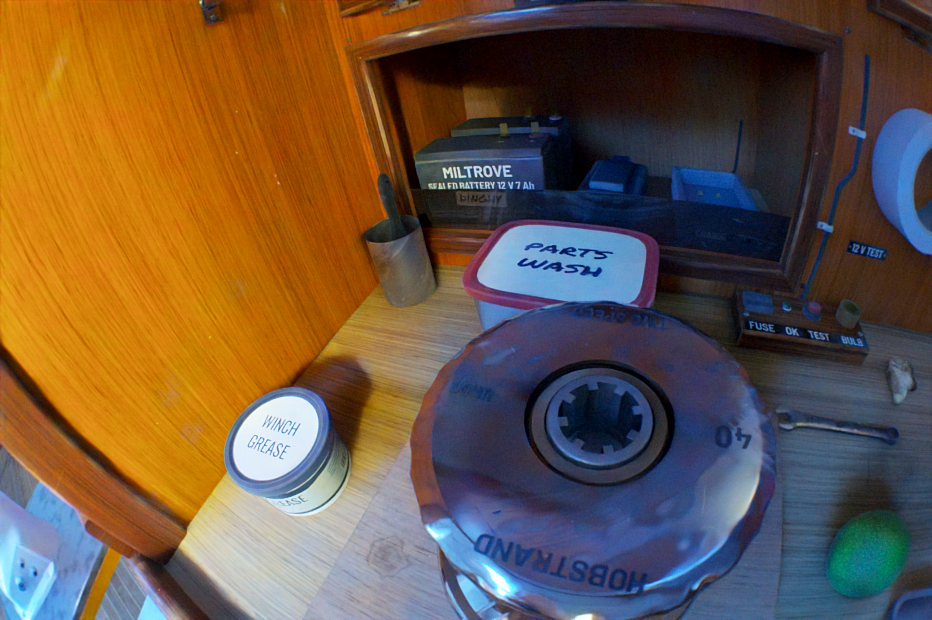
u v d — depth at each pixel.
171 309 0.241
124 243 0.198
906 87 0.122
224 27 0.221
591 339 0.128
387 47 0.305
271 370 0.341
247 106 0.267
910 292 0.214
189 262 0.250
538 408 0.114
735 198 0.394
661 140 0.489
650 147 0.503
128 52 0.158
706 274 0.325
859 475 0.168
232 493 0.275
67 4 0.097
